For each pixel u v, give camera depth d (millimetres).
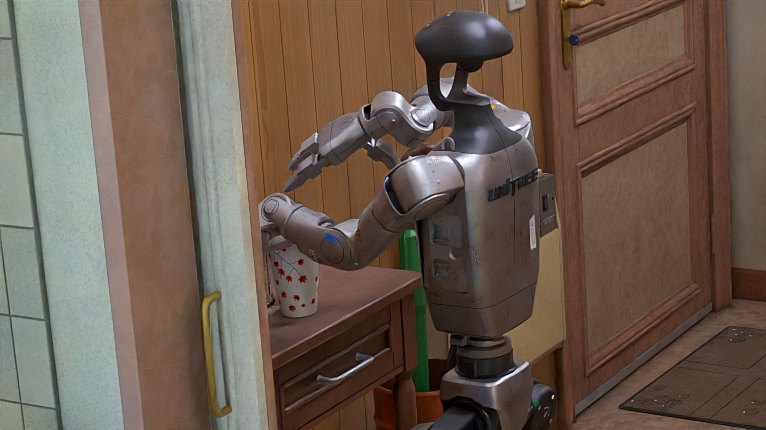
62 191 2118
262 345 2224
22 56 2099
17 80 2103
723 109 5480
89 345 2156
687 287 5432
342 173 3810
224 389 2242
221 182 2170
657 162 5189
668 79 5174
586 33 4720
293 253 3120
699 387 4979
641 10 4994
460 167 2776
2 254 2182
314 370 3112
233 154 2150
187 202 2180
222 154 2159
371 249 2833
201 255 2211
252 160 2179
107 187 2081
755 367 5097
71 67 2066
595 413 4864
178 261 2174
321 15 3702
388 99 2985
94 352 2155
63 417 2207
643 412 4845
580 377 4850
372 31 3866
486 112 2835
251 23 3506
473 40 2769
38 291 2164
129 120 2080
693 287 5452
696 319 5484
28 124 2120
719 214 5544
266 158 3580
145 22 2090
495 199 2798
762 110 5512
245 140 2164
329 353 3152
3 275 2187
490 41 2772
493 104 3032
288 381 3050
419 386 3895
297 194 3678
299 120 3664
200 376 2227
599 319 4944
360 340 3228
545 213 4388
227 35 2119
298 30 3638
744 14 5467
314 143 3071
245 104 2158
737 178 5607
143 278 2122
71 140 2092
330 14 3729
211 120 2155
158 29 2111
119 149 2069
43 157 2120
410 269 3853
